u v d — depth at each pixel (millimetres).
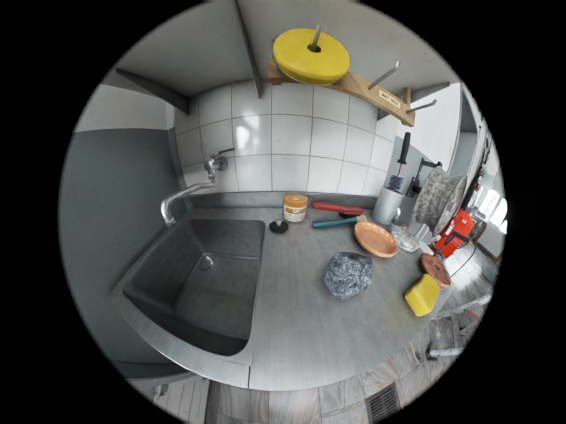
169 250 270
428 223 268
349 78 98
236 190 427
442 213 168
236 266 429
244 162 366
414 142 255
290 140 327
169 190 338
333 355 71
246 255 472
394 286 137
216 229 396
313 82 90
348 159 355
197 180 389
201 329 178
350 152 339
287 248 261
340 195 433
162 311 154
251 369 59
